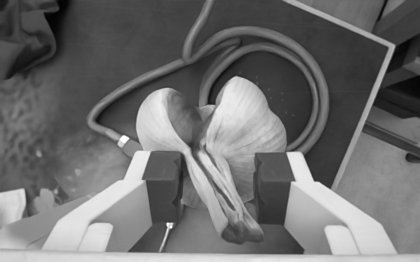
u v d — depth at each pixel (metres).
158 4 0.430
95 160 0.420
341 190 1.415
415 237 1.407
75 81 0.425
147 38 0.428
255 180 0.103
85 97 0.424
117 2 0.430
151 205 0.093
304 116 0.424
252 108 0.105
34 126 0.422
